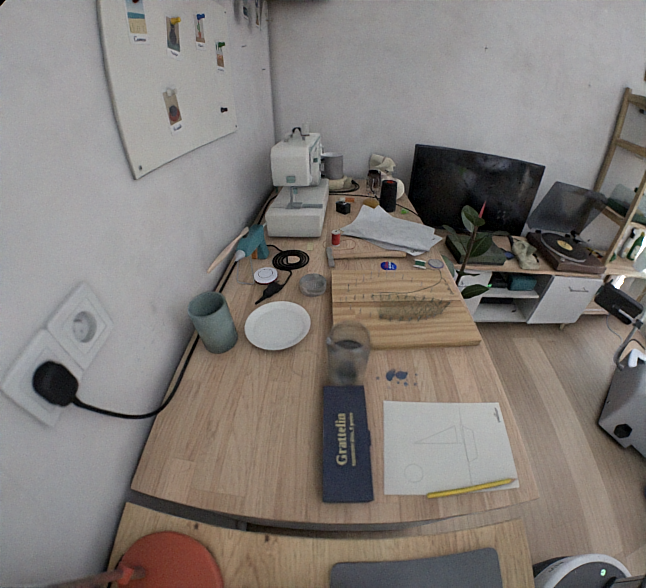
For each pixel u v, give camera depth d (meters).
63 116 0.189
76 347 0.243
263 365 0.475
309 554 0.254
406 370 0.466
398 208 1.023
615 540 0.537
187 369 0.462
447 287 0.617
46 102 0.161
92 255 0.274
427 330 0.514
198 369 0.463
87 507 0.217
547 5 0.623
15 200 0.157
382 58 0.937
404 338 0.500
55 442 0.198
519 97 0.966
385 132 1.166
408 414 0.401
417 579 0.222
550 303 1.291
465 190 1.192
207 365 0.471
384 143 1.202
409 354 0.493
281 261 0.722
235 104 0.680
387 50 0.911
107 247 0.300
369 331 0.514
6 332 0.157
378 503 0.302
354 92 1.048
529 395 1.156
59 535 0.161
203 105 0.488
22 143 0.149
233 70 0.622
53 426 0.201
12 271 0.164
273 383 0.447
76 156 0.224
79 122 0.214
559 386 1.173
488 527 0.261
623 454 0.815
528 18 0.697
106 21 0.183
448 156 1.091
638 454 0.786
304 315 0.558
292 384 0.446
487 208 1.243
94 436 0.260
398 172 1.297
